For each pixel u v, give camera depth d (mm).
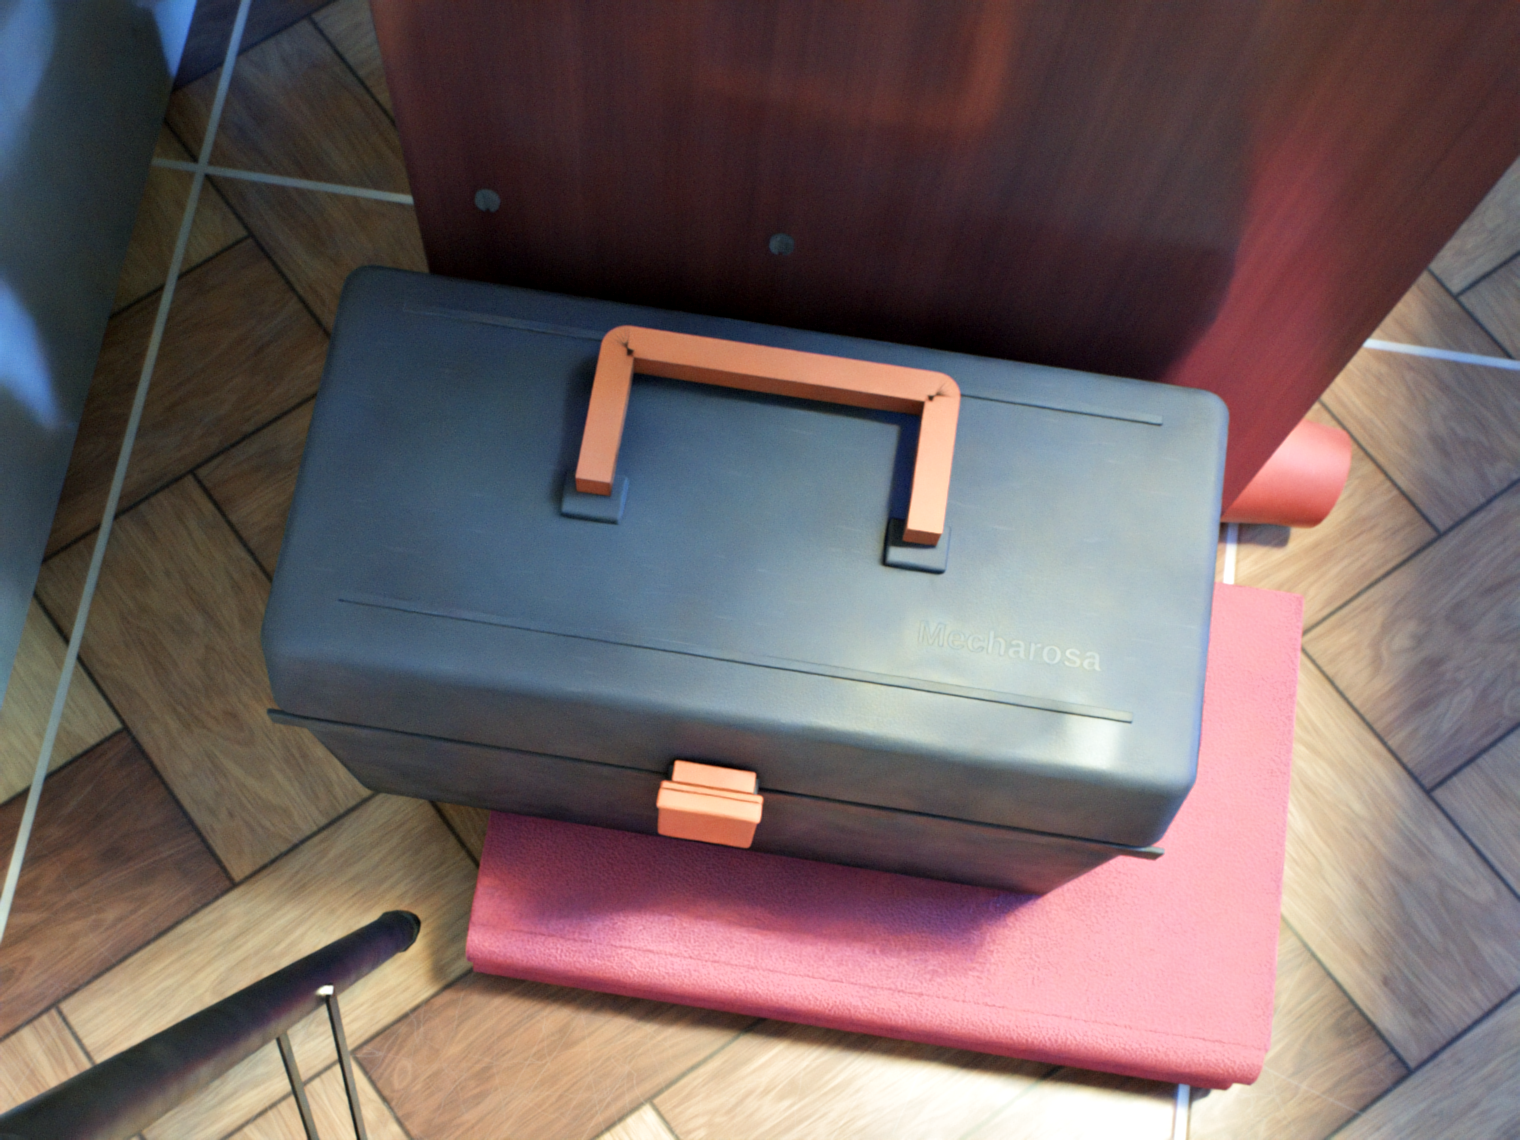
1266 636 719
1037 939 685
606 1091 725
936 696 521
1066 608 529
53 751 758
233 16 854
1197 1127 725
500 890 686
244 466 793
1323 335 556
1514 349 820
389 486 535
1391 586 788
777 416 543
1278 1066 732
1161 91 456
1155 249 525
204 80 844
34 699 763
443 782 647
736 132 502
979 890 690
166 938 738
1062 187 503
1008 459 541
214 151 834
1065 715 520
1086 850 584
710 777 546
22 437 739
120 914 740
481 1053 728
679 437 541
